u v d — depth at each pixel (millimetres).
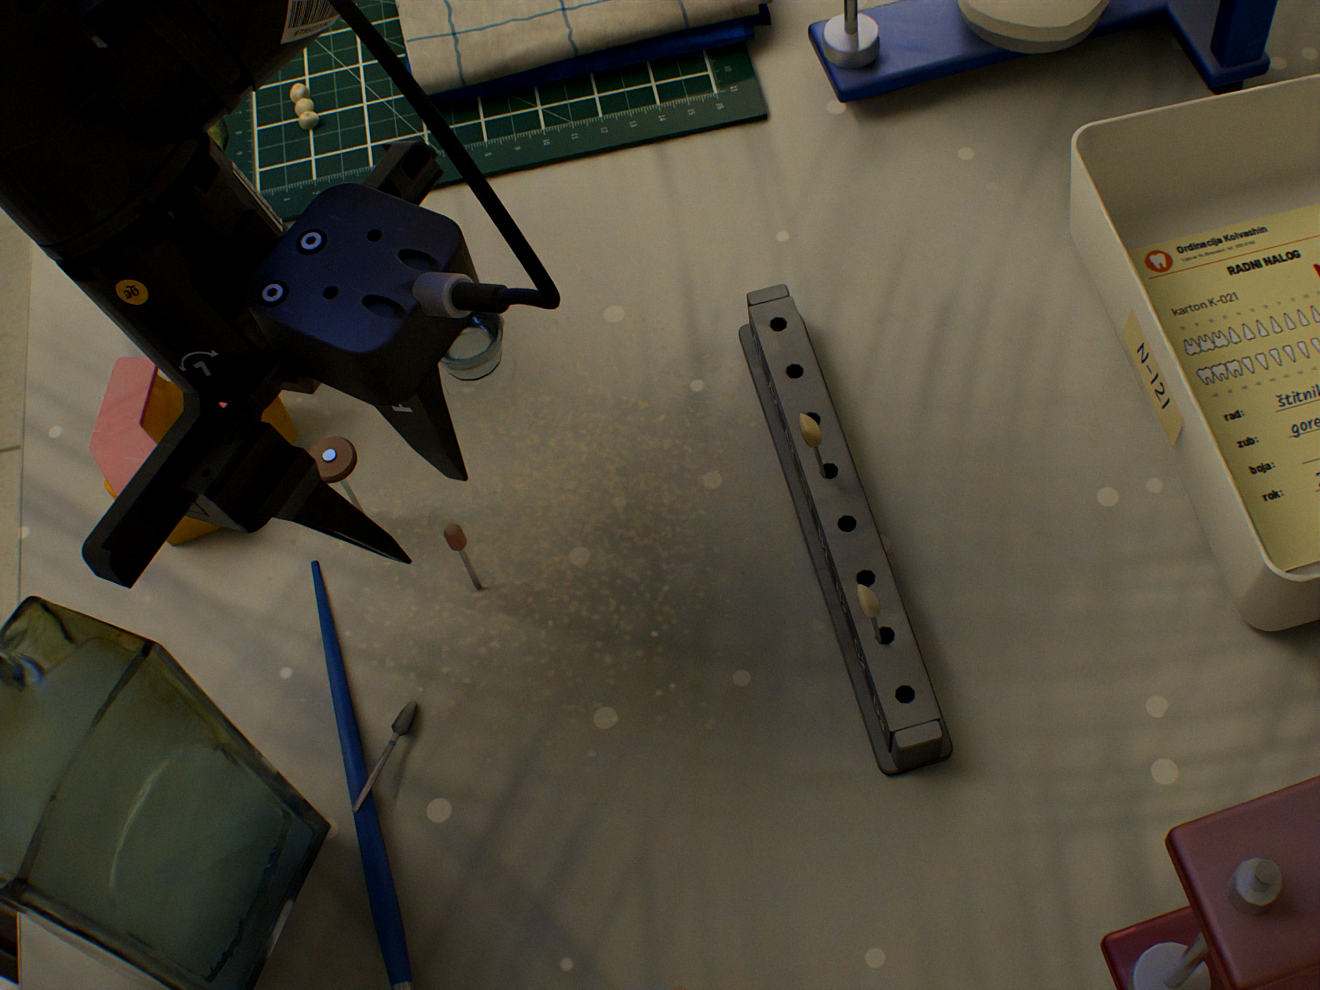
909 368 609
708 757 539
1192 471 549
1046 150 657
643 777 538
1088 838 512
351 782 539
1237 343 596
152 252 425
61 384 645
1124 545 563
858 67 663
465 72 679
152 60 401
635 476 597
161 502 461
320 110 703
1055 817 517
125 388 602
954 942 499
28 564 603
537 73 690
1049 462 583
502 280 649
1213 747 523
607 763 541
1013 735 532
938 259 634
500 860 527
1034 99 671
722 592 569
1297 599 507
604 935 512
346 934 519
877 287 630
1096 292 619
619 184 668
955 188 651
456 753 548
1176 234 627
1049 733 531
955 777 527
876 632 519
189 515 477
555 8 699
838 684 548
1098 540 565
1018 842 514
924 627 555
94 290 435
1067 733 531
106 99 403
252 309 400
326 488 490
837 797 528
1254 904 359
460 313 392
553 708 553
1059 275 624
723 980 501
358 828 530
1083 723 532
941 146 663
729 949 505
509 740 549
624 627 566
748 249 645
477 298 383
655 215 658
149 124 409
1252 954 362
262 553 595
